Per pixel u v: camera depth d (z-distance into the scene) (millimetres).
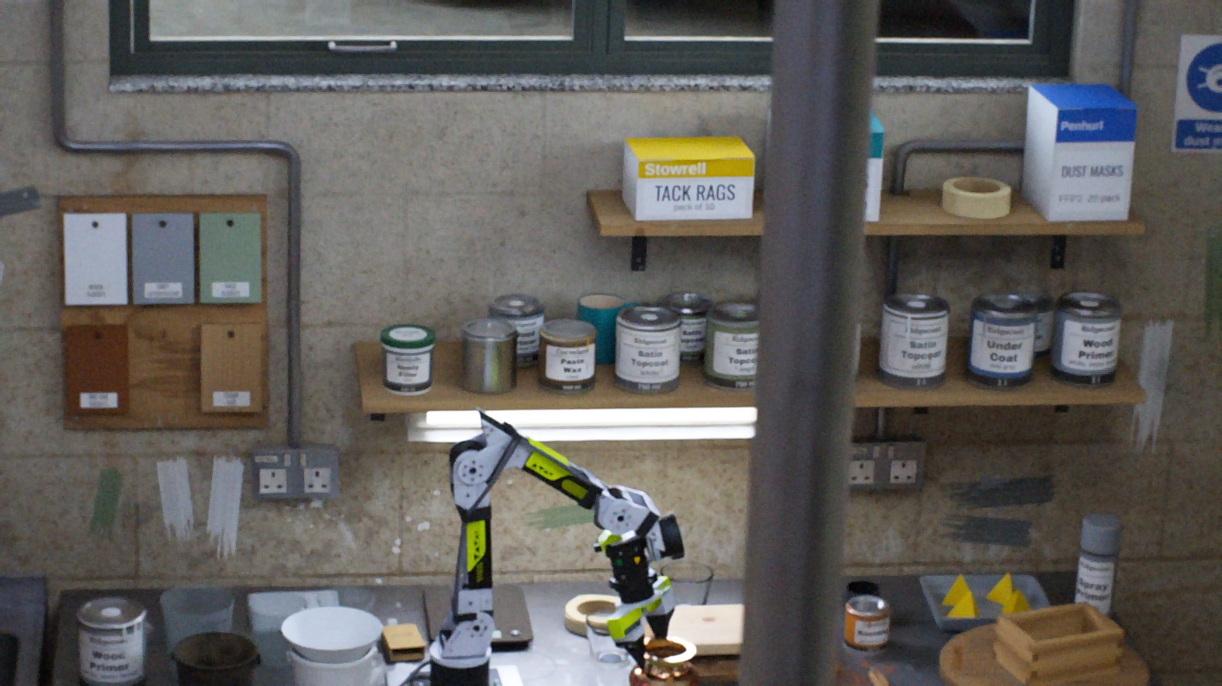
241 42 4858
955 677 4771
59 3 4708
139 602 5034
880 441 5138
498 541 5142
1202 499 5283
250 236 4876
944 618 5018
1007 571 5283
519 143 4905
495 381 4769
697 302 4946
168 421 4980
